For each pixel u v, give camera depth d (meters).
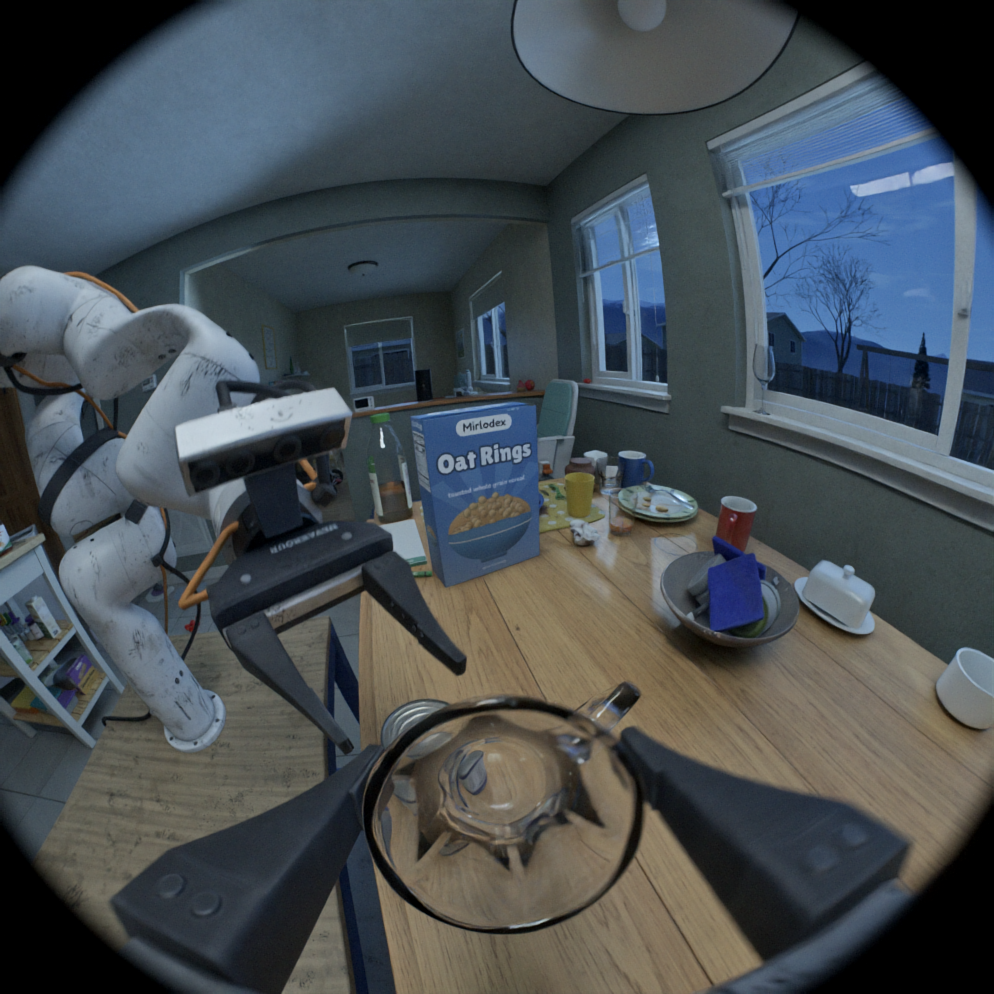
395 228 2.239
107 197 0.485
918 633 0.367
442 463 0.525
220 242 1.254
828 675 0.279
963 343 0.217
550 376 2.380
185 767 0.248
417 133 0.994
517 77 0.625
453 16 0.320
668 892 0.131
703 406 1.149
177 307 0.160
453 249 2.992
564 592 0.562
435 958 0.100
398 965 0.099
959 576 0.272
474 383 4.466
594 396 1.879
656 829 0.194
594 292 1.739
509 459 0.578
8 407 0.813
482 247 3.001
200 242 1.195
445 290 4.902
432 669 0.425
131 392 1.365
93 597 0.190
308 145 0.871
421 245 2.758
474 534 0.592
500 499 0.595
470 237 2.681
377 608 0.550
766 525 0.947
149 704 0.247
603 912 0.129
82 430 1.856
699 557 0.498
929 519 0.359
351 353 4.993
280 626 0.151
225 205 1.085
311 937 0.110
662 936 0.096
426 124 0.928
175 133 0.420
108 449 0.239
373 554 0.185
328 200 1.383
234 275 2.135
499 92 0.724
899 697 0.186
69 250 0.580
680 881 0.137
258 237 1.340
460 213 1.642
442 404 2.075
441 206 1.594
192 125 0.430
